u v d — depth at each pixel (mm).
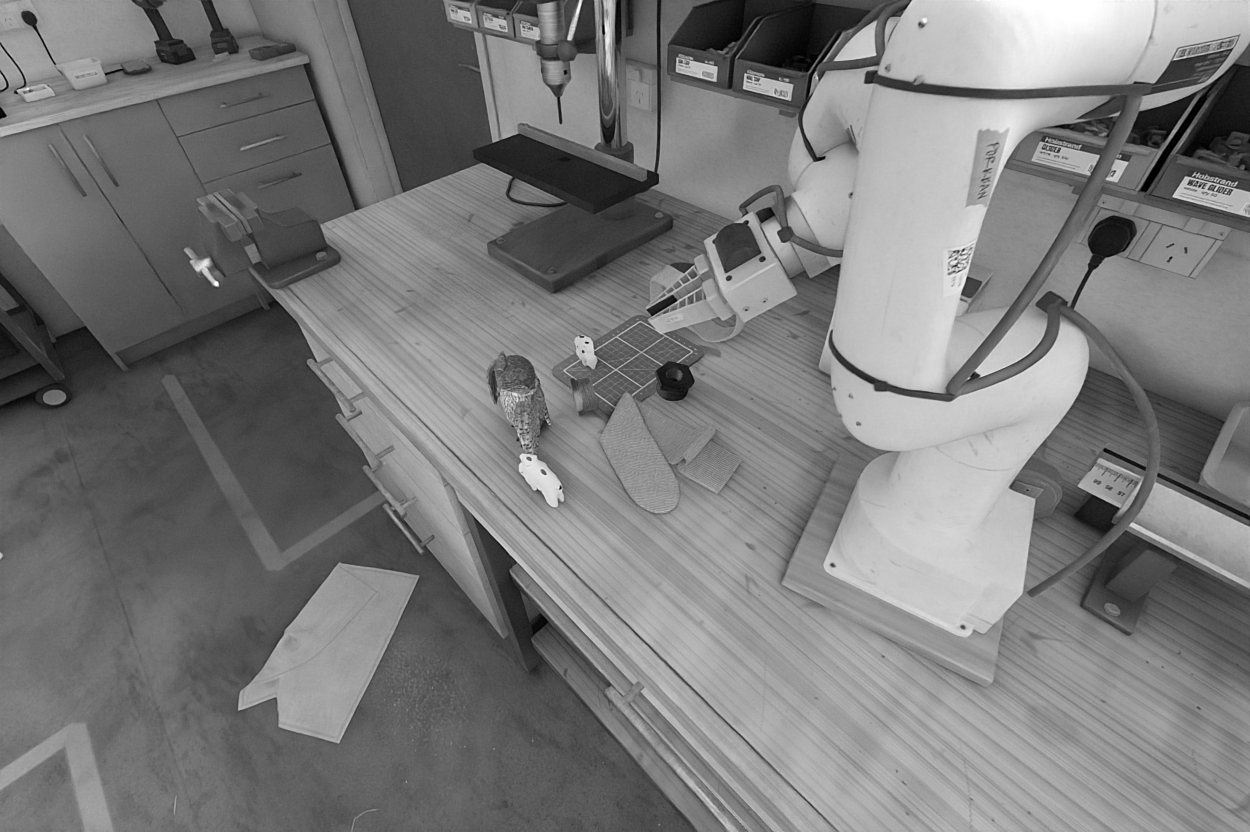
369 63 2079
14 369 1943
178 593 1547
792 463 666
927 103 257
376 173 2330
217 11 2280
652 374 780
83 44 2066
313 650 1420
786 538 596
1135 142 559
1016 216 741
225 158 2112
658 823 1146
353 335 874
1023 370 325
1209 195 467
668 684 498
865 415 359
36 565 1625
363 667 1387
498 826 1153
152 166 1976
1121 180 505
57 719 1327
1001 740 457
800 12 756
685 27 783
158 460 1895
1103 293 714
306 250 1018
